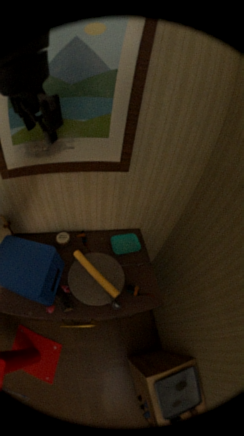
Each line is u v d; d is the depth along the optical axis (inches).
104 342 33.18
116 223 25.62
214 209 18.18
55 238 21.97
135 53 6.07
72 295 16.94
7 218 19.05
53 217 21.47
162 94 10.40
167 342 29.05
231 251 14.93
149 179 19.51
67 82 7.74
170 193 22.30
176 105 11.47
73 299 16.56
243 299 11.52
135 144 15.12
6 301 13.32
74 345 30.58
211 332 15.46
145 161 17.16
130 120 12.04
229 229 15.41
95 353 29.89
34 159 13.21
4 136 9.63
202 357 15.03
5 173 12.73
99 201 20.99
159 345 32.45
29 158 12.89
